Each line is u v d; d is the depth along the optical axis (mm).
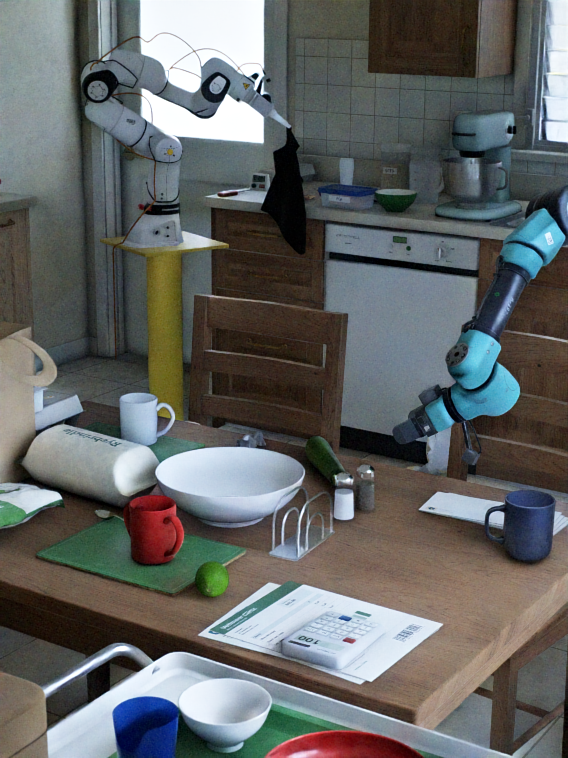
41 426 2890
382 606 2155
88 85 4607
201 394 3404
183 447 2865
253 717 1761
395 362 4911
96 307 6385
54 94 6020
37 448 2608
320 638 2002
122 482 2497
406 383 4907
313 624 2045
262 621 2094
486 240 4604
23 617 2286
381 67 4963
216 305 3356
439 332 4787
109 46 6078
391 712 1867
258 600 2165
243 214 5113
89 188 6263
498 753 1688
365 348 4966
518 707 2951
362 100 5395
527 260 2521
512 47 4993
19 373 2432
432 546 2386
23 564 2299
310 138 5563
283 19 5495
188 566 2282
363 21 5323
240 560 2322
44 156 6030
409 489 2655
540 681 3474
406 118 5310
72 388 5944
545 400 3007
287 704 1852
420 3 4825
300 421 3286
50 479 2603
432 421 2540
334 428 3234
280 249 5060
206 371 3409
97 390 5918
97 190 6220
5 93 5769
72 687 3427
